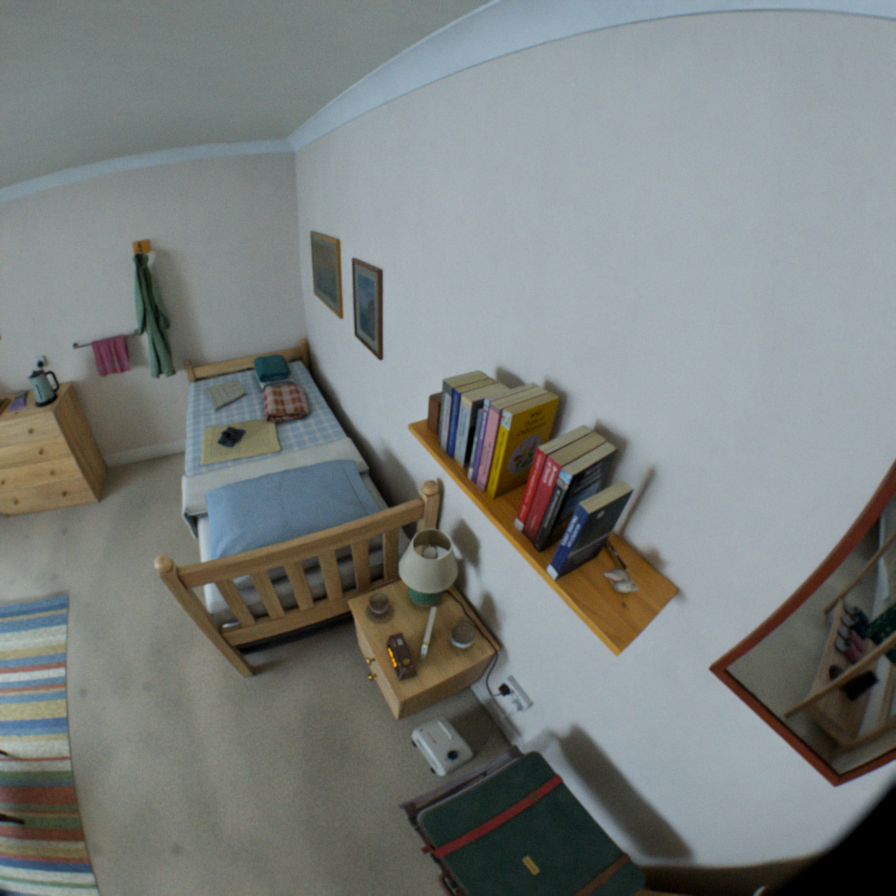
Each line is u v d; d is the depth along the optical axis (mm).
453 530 1251
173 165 2009
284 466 1745
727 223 344
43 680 944
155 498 2331
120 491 2339
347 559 1359
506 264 783
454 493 1199
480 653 1012
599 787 569
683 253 419
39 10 248
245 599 1170
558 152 575
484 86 684
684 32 285
